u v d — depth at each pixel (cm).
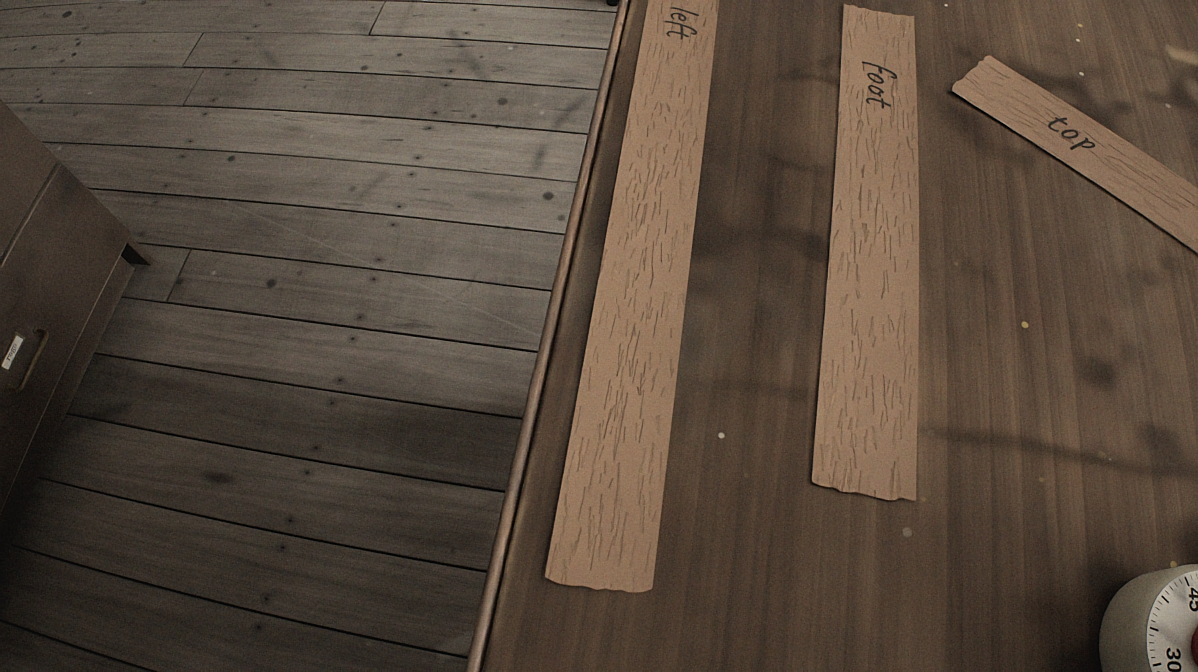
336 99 169.5
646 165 40.6
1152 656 24.9
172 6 191.9
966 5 45.7
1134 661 25.3
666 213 39.1
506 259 146.4
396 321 141.2
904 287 36.3
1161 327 34.6
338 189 156.9
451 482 126.4
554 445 33.6
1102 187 38.5
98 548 123.5
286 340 140.7
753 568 30.7
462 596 117.5
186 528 124.6
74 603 119.1
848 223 38.2
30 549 123.9
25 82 183.3
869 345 35.0
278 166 161.1
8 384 115.0
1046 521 30.8
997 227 37.7
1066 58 43.2
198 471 129.4
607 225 39.0
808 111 41.9
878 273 36.7
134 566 121.8
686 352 35.3
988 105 41.5
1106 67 42.8
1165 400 32.9
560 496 32.4
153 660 114.5
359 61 175.0
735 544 31.1
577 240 38.8
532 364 135.6
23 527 125.8
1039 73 42.7
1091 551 30.0
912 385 33.9
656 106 42.6
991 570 30.0
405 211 153.2
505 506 32.5
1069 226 37.5
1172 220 37.4
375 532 123.0
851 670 28.6
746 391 34.3
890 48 43.9
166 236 154.2
